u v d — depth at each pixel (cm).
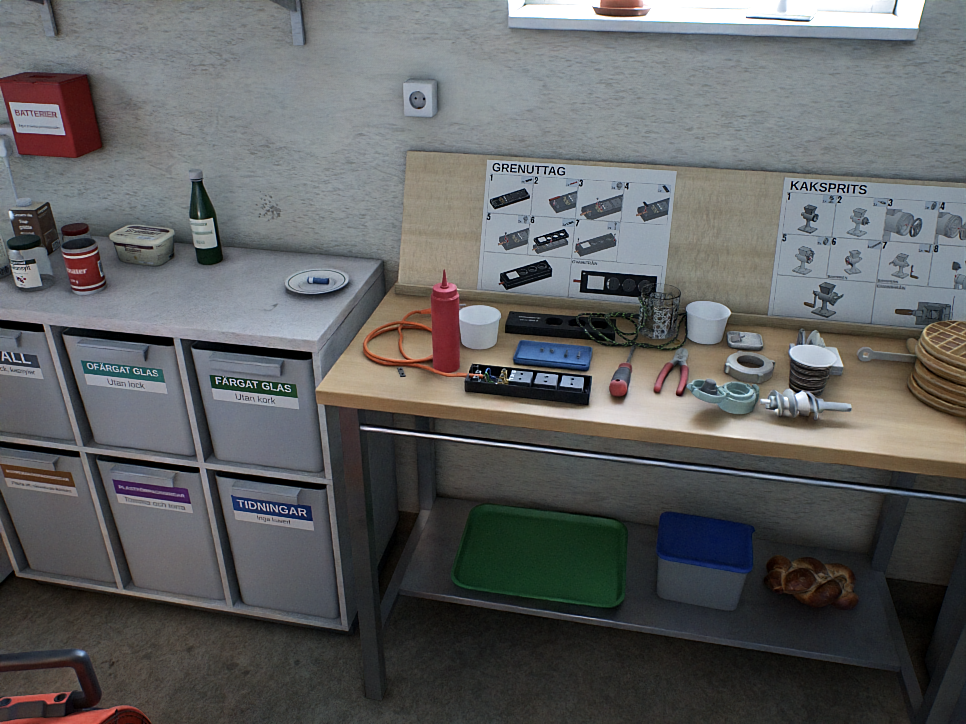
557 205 183.6
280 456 185.3
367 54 181.6
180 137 200.2
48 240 205.1
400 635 214.6
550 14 171.2
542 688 200.3
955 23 156.6
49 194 215.5
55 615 220.1
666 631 190.9
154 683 201.0
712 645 212.2
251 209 205.7
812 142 171.8
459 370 159.7
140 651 209.6
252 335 168.8
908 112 165.5
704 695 198.7
